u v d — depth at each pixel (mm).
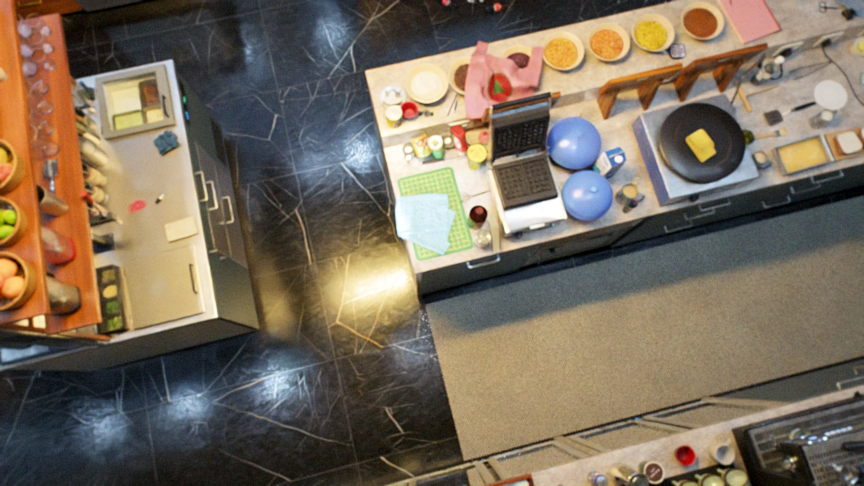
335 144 4010
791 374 3688
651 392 3650
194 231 2919
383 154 3409
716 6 3007
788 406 2704
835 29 2982
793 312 3770
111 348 2999
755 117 3025
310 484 3519
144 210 2960
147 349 3302
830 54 3109
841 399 2714
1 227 2031
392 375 3666
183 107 3174
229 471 3532
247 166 3969
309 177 3955
